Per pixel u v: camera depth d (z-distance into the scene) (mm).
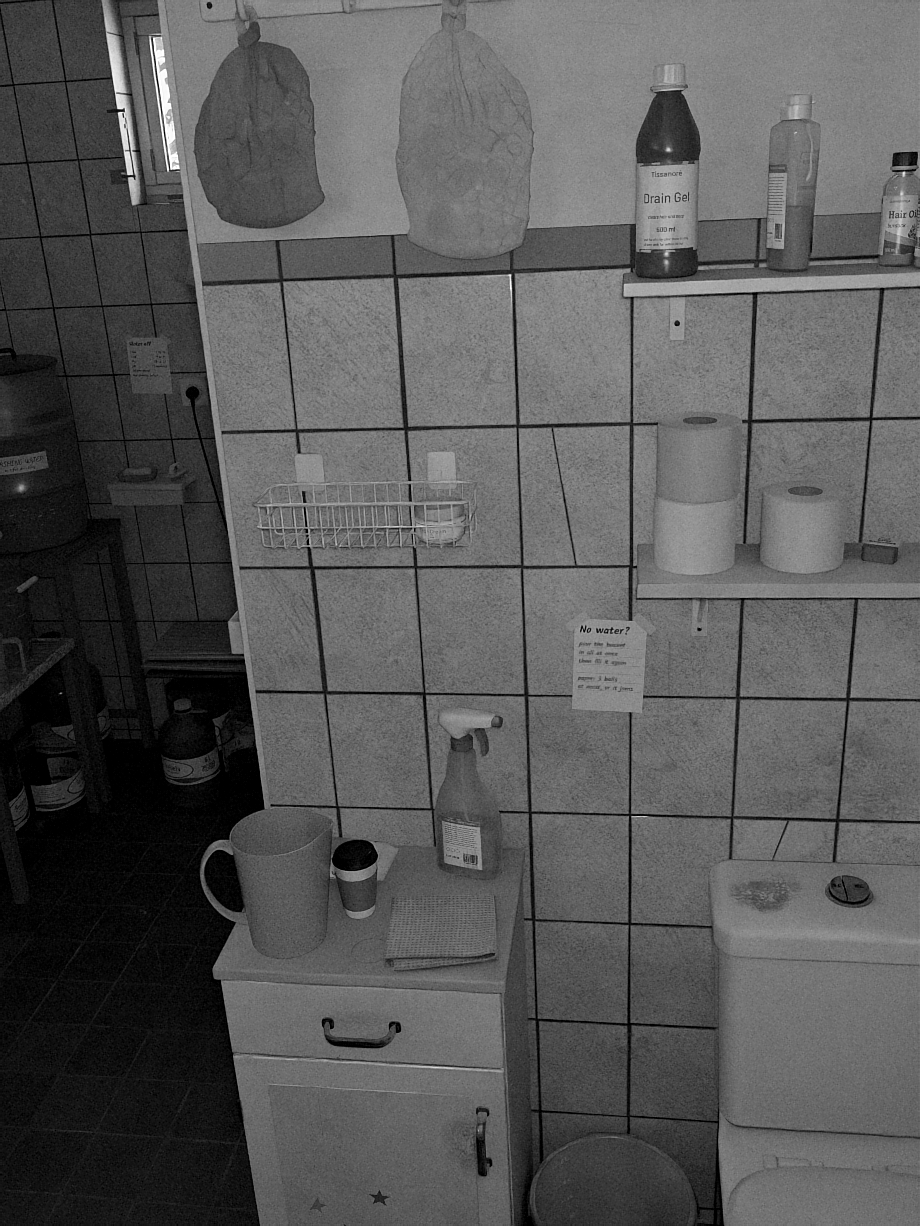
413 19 1404
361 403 1594
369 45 1422
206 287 1562
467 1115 1633
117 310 3455
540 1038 1977
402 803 1833
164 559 3749
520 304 1516
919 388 1489
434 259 1508
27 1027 2674
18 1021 2696
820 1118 1739
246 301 1562
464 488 1621
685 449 1429
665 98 1324
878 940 1588
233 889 3152
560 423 1568
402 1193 1708
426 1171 1685
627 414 1551
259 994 1601
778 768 1722
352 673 1757
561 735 1749
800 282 1328
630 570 1636
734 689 1683
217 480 3619
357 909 1664
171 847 3368
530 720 1747
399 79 1432
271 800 1864
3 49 3216
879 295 1453
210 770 3543
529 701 1735
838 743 1694
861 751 1693
